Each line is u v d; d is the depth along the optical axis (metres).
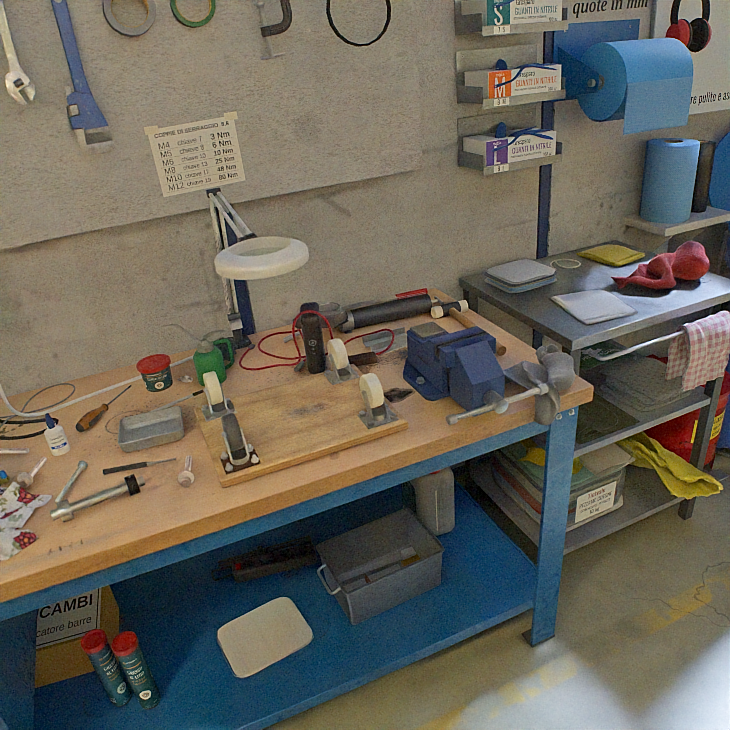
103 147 1.355
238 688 1.524
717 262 2.484
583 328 1.584
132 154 1.426
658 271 1.779
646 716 1.551
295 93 1.516
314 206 1.706
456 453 1.317
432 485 1.829
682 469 1.972
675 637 1.748
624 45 1.642
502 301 1.783
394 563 1.836
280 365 1.584
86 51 1.302
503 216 1.970
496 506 2.320
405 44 1.573
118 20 1.302
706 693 1.585
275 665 1.575
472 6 1.576
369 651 1.589
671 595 1.880
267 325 1.798
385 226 1.818
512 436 1.365
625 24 1.847
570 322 1.621
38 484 1.227
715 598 1.850
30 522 1.124
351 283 1.851
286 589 1.800
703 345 1.619
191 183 1.506
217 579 1.845
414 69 1.610
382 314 1.737
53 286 1.518
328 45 1.499
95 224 1.456
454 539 1.918
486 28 1.542
